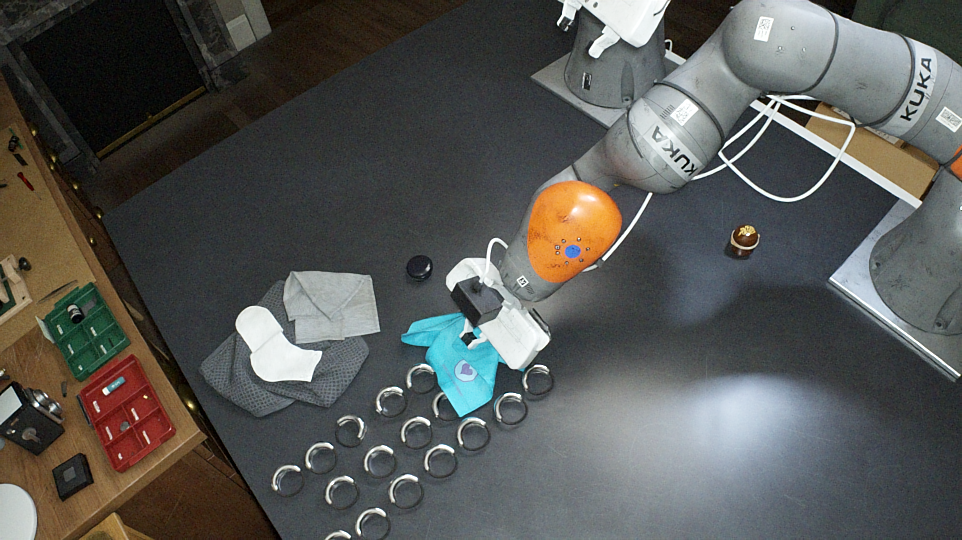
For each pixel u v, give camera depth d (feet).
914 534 2.792
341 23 10.852
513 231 4.186
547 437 3.349
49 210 5.121
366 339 3.823
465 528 3.113
